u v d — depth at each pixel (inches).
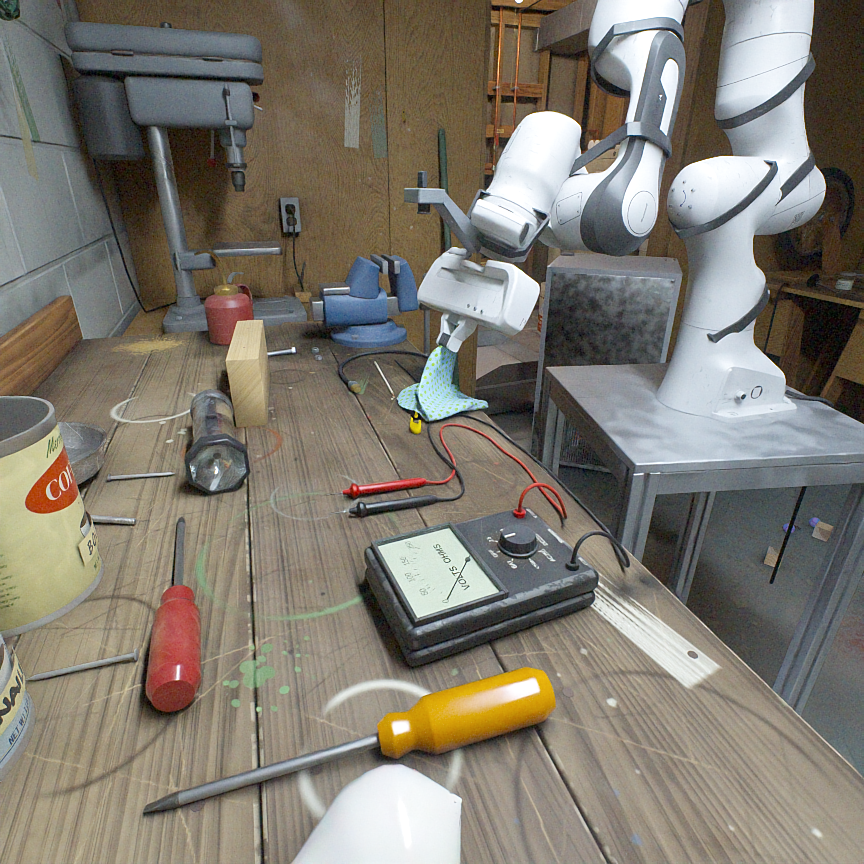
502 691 11.91
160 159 50.87
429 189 24.30
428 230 77.76
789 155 30.42
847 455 30.92
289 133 67.56
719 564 71.20
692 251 32.91
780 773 11.51
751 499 85.57
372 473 22.98
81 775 11.40
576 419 38.37
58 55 48.18
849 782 11.34
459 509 20.54
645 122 25.12
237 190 54.29
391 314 41.19
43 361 33.09
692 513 51.34
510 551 15.87
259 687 13.39
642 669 13.92
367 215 74.36
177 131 63.94
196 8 59.96
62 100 47.56
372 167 72.09
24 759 11.71
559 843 10.29
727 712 12.82
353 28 65.19
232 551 18.19
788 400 37.21
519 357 124.13
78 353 38.06
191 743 12.06
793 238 98.84
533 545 15.89
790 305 90.57
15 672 11.80
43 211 39.33
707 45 79.42
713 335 33.77
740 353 34.31
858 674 55.56
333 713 12.74
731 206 29.74
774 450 31.17
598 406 36.99
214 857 10.05
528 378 112.81
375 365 35.96
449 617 13.73
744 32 28.76
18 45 38.84
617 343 82.59
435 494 21.50
